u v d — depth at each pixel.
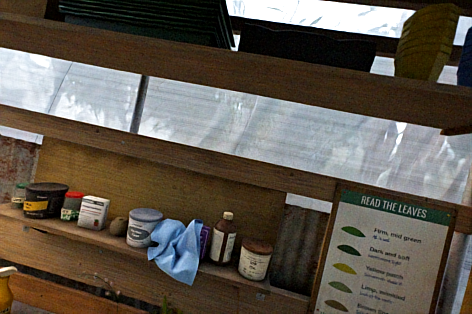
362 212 0.888
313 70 0.550
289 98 0.811
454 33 0.538
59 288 1.032
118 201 1.029
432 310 0.856
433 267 0.856
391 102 0.634
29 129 1.089
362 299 0.886
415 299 0.863
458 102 0.548
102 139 1.041
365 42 0.610
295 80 0.628
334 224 0.900
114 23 0.640
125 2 0.619
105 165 1.038
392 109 0.689
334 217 0.902
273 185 0.943
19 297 1.057
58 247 1.065
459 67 0.597
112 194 1.033
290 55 0.631
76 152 1.057
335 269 0.899
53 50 0.859
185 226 0.989
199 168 0.983
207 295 0.974
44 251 1.074
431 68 0.543
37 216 0.883
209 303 0.973
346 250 0.894
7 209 0.916
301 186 0.929
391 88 0.545
